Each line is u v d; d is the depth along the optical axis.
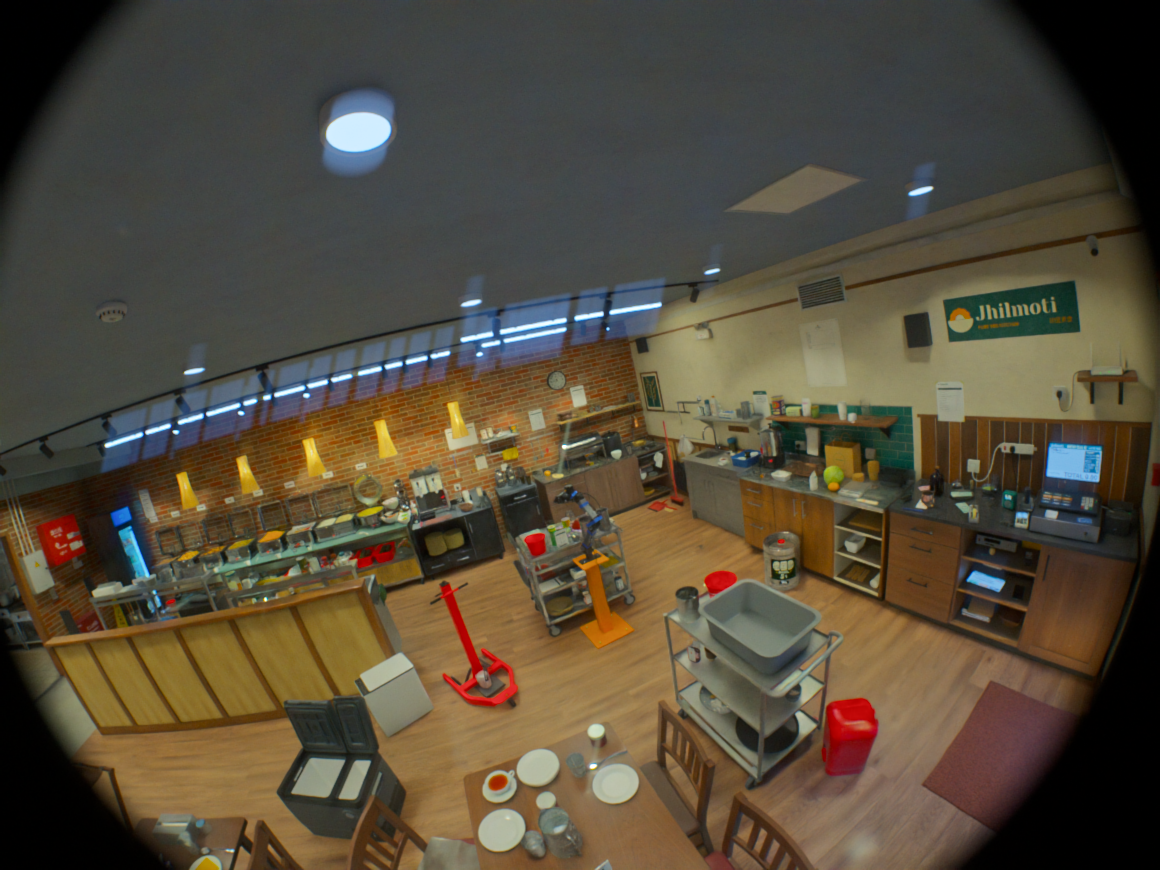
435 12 0.389
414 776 1.798
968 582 1.682
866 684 1.712
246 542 4.191
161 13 0.197
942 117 0.725
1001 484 1.727
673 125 0.838
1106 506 1.016
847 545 2.612
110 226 0.484
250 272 1.017
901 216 1.904
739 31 0.501
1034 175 1.045
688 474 4.797
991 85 0.513
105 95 0.242
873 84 0.627
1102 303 0.963
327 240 1.022
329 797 1.297
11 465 1.687
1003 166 1.007
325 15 0.329
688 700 1.954
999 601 1.411
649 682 2.386
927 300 2.056
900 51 0.489
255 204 0.697
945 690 1.373
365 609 2.564
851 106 0.738
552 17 0.448
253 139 0.503
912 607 2.004
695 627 1.813
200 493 4.145
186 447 4.072
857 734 1.187
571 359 5.981
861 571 2.625
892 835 0.812
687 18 0.471
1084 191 0.883
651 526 5.007
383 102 0.532
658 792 1.211
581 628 3.196
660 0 0.429
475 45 0.478
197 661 2.052
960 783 0.845
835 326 2.863
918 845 0.701
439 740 2.112
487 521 4.916
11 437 1.254
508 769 1.244
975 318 1.753
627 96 0.697
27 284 0.433
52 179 0.286
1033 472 1.504
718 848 1.102
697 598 1.860
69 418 1.575
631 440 6.327
